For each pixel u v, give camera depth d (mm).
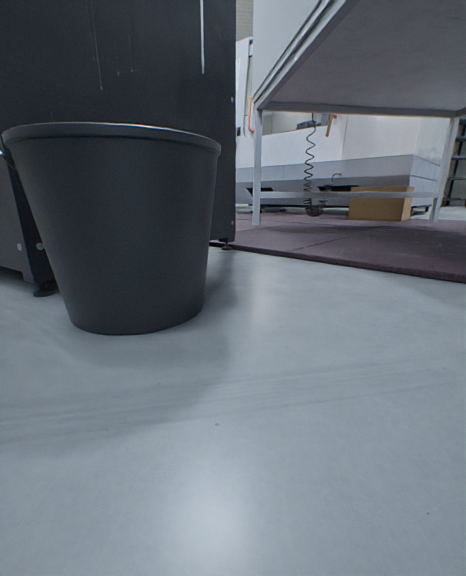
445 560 159
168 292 414
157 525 176
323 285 656
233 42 899
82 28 547
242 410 271
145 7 643
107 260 367
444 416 264
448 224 1889
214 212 969
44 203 352
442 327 444
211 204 447
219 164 947
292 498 192
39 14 490
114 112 627
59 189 335
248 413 267
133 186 338
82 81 563
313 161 2777
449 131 1848
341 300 560
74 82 552
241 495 194
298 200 3081
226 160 973
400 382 312
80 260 371
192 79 790
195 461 219
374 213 2210
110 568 155
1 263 618
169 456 223
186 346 387
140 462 218
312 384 309
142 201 348
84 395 291
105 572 154
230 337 412
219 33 843
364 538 169
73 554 161
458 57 1111
